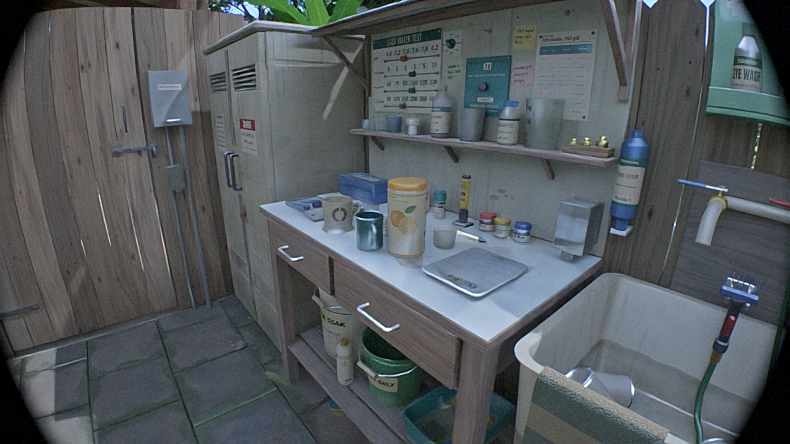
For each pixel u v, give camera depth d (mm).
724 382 709
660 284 868
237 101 1594
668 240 837
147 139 1915
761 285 673
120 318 1974
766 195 644
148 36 1741
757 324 652
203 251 2222
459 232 1110
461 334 666
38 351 1699
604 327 924
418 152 1436
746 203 663
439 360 737
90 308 1853
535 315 730
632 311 874
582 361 868
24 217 1548
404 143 1490
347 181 1526
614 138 876
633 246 907
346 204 1107
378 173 1667
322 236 1095
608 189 912
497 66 1084
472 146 1091
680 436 716
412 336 793
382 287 841
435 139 1203
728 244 723
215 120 1929
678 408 794
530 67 1010
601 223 943
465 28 1152
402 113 1464
